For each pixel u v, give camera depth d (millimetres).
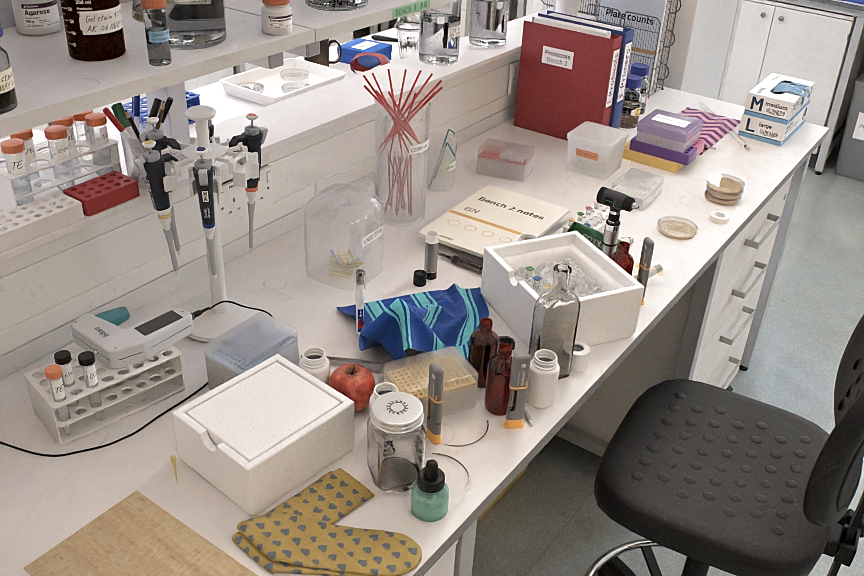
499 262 1532
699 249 1832
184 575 1041
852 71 4613
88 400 1262
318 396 1216
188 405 1184
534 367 1326
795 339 3171
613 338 1516
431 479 1119
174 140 1374
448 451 1258
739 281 2320
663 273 1736
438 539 1114
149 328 1304
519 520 2347
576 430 2512
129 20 1231
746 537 1457
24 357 1373
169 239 1379
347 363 1416
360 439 1272
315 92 1905
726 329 2398
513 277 1511
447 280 1674
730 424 1720
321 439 1180
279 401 1203
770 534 1466
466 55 2200
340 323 1530
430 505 1121
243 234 1704
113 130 2256
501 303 1553
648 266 1586
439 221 1824
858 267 3672
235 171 1337
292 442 1133
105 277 1457
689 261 1784
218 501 1152
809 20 4260
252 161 1404
